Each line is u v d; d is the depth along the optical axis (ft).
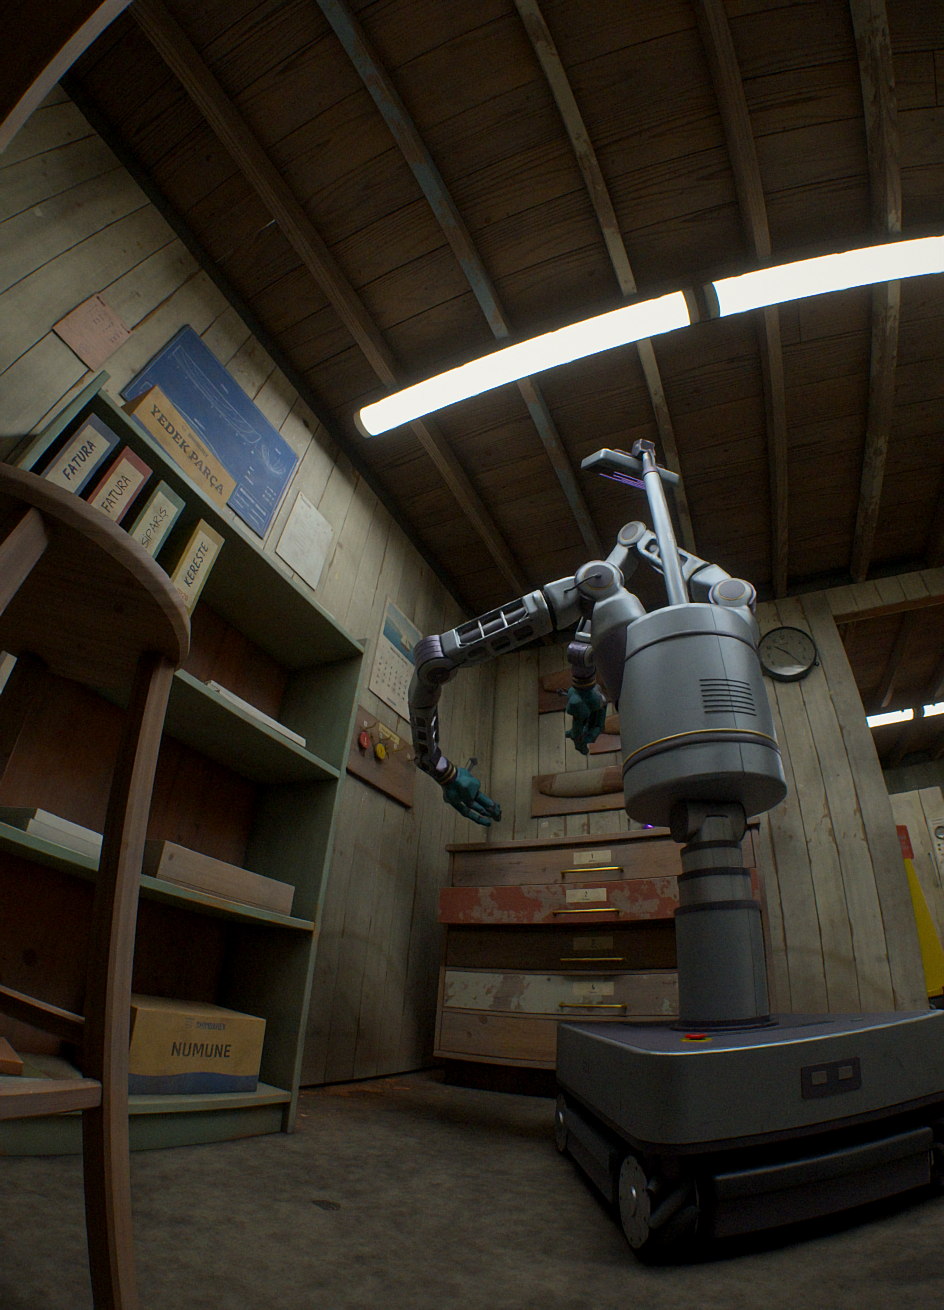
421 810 7.101
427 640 4.705
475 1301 1.215
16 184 2.649
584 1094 2.527
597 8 2.842
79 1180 1.478
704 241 4.580
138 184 3.896
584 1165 2.326
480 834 8.621
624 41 3.062
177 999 3.126
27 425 2.950
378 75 3.213
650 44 3.052
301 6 2.831
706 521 7.963
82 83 3.054
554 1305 1.192
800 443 6.546
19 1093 0.742
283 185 4.230
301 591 4.209
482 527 7.937
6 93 0.766
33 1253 0.904
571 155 4.019
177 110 3.498
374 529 7.275
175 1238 1.296
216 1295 1.027
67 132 2.991
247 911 3.092
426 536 8.693
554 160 4.075
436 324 5.683
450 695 8.557
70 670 1.696
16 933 2.408
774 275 4.244
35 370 2.994
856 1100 1.682
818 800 6.841
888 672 10.830
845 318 4.975
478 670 9.796
